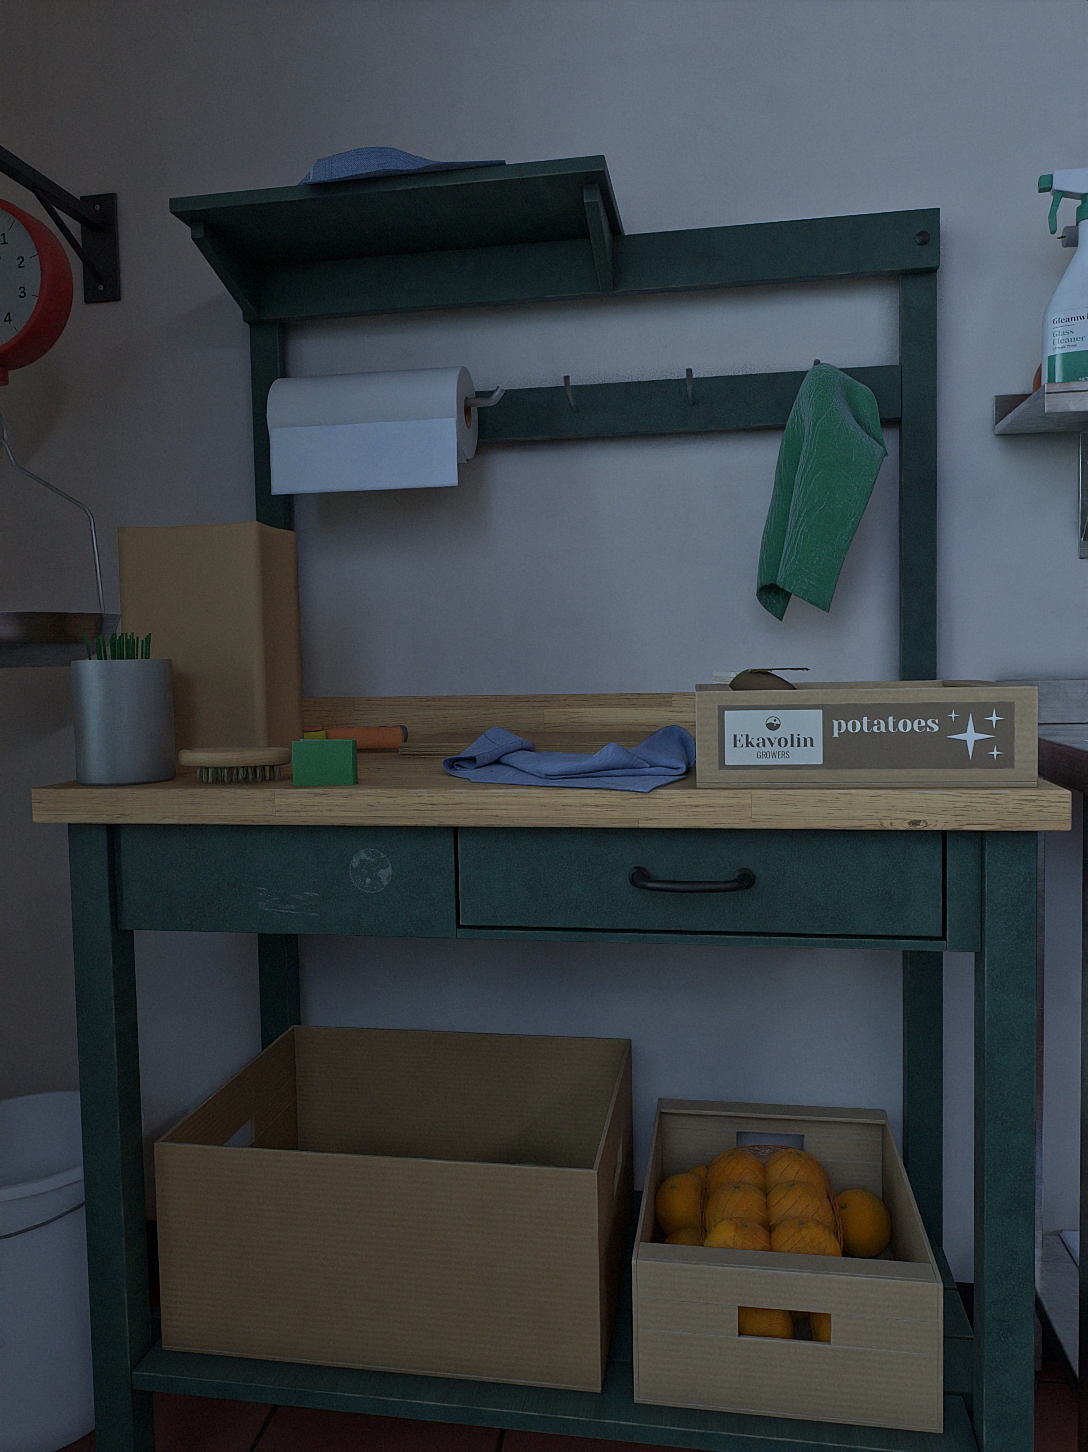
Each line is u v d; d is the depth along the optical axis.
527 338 1.544
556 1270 1.110
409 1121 1.527
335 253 1.499
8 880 1.739
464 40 1.535
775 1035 1.543
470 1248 1.124
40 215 1.661
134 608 1.224
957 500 1.458
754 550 1.508
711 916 1.031
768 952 1.537
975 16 1.418
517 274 1.479
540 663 1.569
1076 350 1.269
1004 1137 0.987
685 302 1.504
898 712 0.967
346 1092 1.540
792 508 1.355
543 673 1.569
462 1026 1.622
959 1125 1.506
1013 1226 0.990
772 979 1.539
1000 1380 1.000
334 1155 1.144
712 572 1.519
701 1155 1.468
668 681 1.539
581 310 1.529
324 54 1.570
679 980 1.562
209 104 1.605
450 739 1.412
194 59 1.605
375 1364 1.151
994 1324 0.998
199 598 1.217
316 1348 1.161
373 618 1.608
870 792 0.960
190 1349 1.187
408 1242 1.136
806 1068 1.538
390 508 1.594
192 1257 1.180
